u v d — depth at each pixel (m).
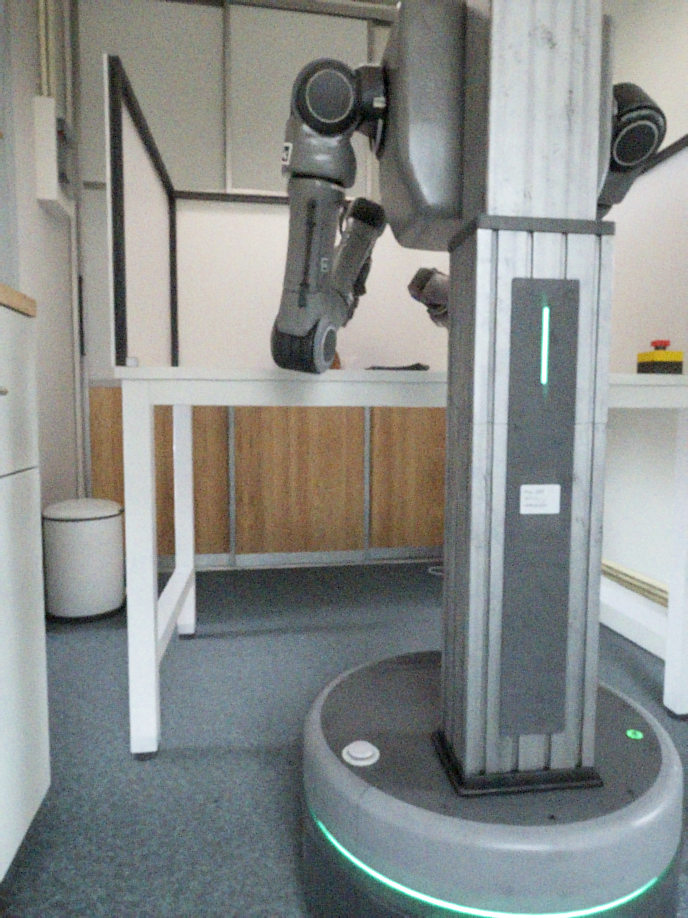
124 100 1.216
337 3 2.533
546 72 0.672
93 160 2.460
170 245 1.782
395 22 0.772
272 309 1.858
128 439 1.158
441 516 2.845
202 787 1.132
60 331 2.295
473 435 0.680
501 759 0.715
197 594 2.292
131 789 1.124
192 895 0.882
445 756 0.772
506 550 0.693
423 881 0.661
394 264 1.899
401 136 0.764
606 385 0.695
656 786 0.726
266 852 0.968
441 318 1.471
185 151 2.519
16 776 0.736
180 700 1.466
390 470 2.783
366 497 2.734
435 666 1.054
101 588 1.998
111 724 1.353
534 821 0.662
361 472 2.727
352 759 0.773
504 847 0.636
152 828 1.021
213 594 2.293
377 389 1.218
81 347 2.463
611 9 1.903
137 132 1.347
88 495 2.551
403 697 0.943
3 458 0.704
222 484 2.653
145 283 1.428
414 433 2.790
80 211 2.458
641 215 1.589
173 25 2.473
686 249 1.420
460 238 0.715
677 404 1.312
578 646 0.716
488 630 0.702
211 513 2.654
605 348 0.691
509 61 0.665
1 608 0.695
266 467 2.649
